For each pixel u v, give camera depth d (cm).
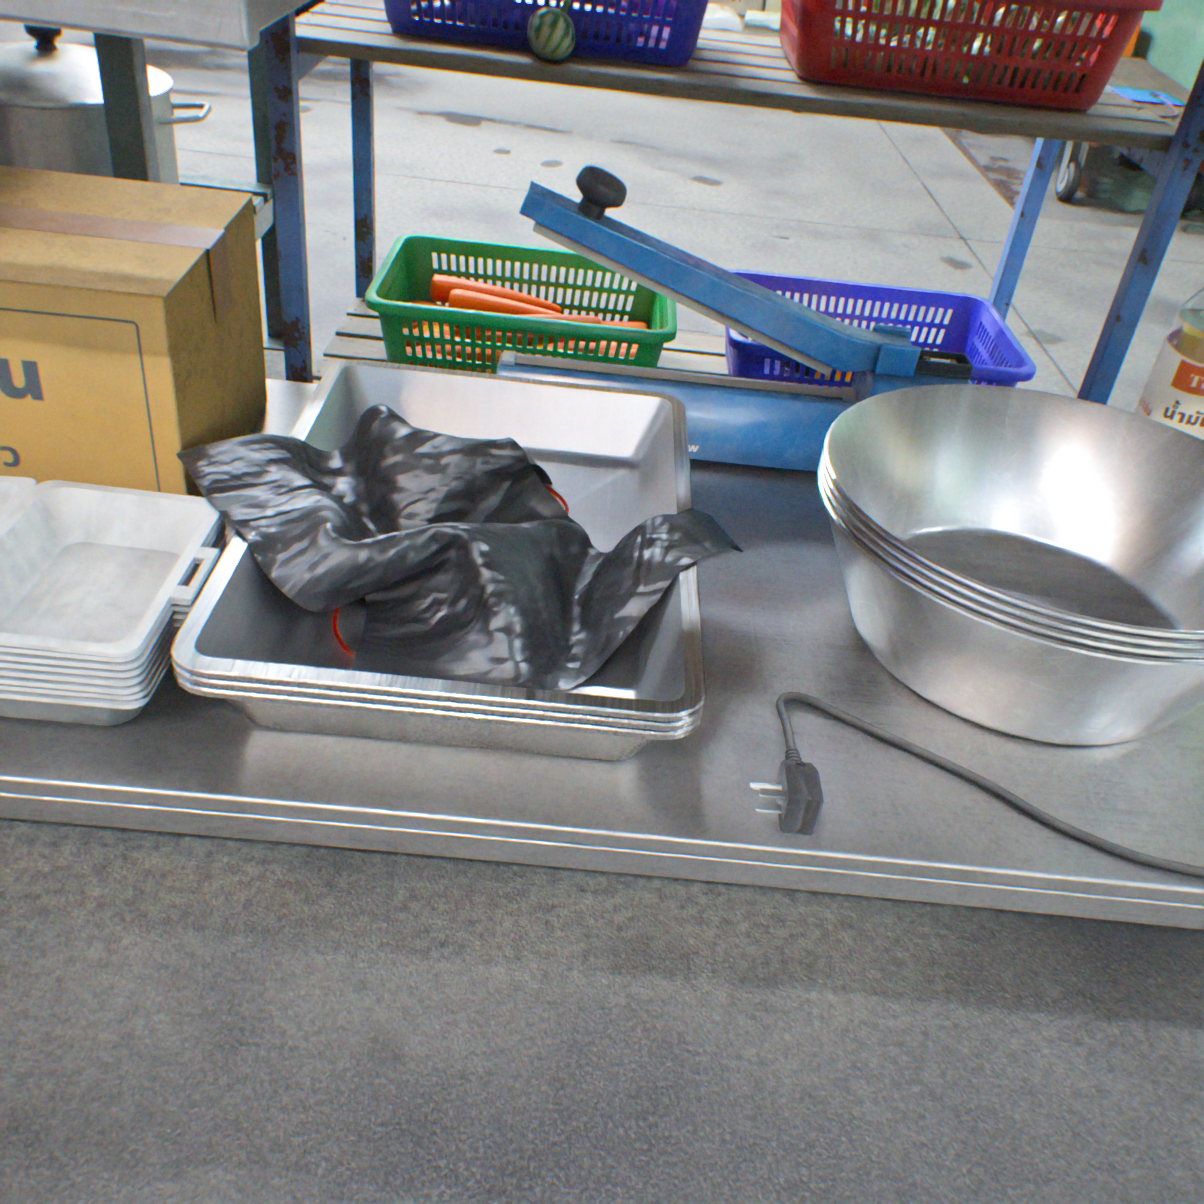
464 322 131.0
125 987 83.9
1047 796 77.8
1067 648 71.5
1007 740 82.3
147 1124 75.8
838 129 347.5
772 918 95.1
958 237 265.5
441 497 88.6
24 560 78.1
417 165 269.0
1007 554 98.9
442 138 291.5
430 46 114.1
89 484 83.0
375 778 72.7
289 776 72.1
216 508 82.1
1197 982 94.4
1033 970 93.6
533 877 96.0
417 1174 74.8
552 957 89.6
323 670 69.2
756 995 88.7
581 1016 85.6
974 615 73.3
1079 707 77.0
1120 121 117.8
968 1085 84.3
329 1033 82.4
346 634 81.5
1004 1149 80.5
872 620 84.3
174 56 333.9
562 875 96.5
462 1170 75.3
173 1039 80.9
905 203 285.5
